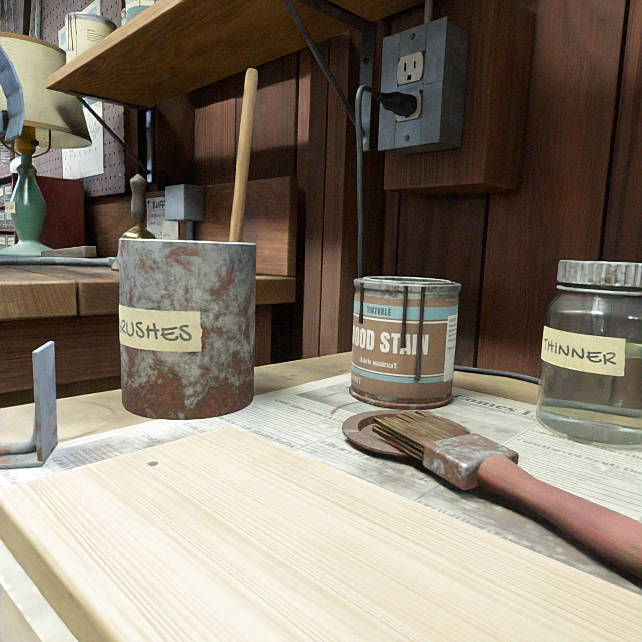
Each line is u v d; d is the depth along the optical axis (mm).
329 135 717
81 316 628
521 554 181
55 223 1222
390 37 574
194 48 738
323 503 213
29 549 184
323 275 746
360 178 521
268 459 256
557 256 595
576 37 564
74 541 181
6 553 203
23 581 187
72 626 159
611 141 548
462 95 561
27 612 172
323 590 159
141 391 365
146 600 152
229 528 192
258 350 803
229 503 211
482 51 546
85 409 381
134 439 325
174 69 830
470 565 174
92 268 819
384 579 165
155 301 353
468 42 557
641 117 523
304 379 491
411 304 394
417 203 729
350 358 593
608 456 325
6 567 195
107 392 426
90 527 190
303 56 876
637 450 337
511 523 239
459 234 684
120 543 180
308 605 152
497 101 556
